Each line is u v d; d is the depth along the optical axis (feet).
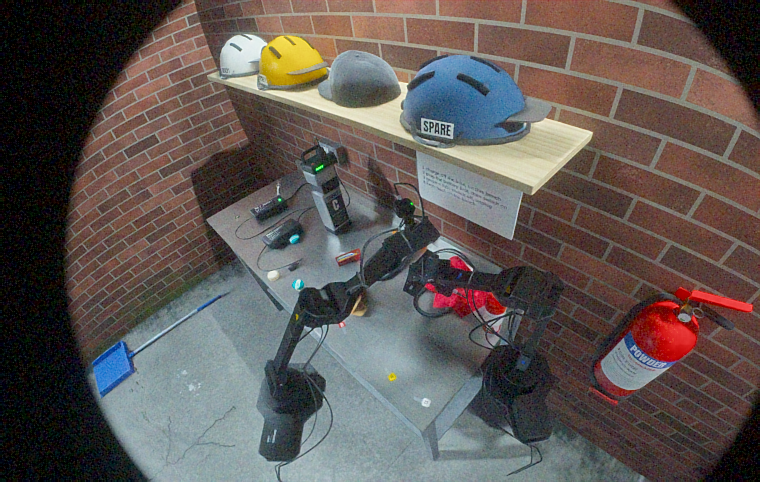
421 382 3.031
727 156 1.595
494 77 1.828
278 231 4.458
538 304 1.882
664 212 2.081
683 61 1.465
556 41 1.869
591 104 1.983
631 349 2.397
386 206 4.652
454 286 2.379
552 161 1.833
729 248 1.884
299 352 6.446
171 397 5.770
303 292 2.280
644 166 1.994
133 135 5.241
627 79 1.739
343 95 2.503
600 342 3.362
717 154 1.632
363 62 2.475
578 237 2.735
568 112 2.124
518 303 1.962
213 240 7.686
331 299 2.384
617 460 4.738
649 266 2.415
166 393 5.825
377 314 3.591
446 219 3.876
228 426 5.406
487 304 2.999
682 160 1.801
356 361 3.211
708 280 2.120
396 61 2.843
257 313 7.163
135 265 6.409
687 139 1.709
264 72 3.029
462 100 1.844
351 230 4.612
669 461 3.768
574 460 4.818
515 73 2.196
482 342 3.291
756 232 1.691
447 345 3.287
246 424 5.438
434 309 3.600
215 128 6.439
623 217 2.328
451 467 4.889
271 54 2.900
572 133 2.077
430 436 3.350
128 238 6.046
